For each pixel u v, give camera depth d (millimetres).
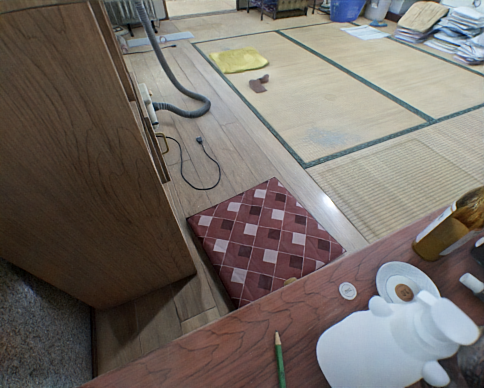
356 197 941
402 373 166
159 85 1578
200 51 1974
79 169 343
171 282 722
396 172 1032
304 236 786
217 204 898
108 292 612
